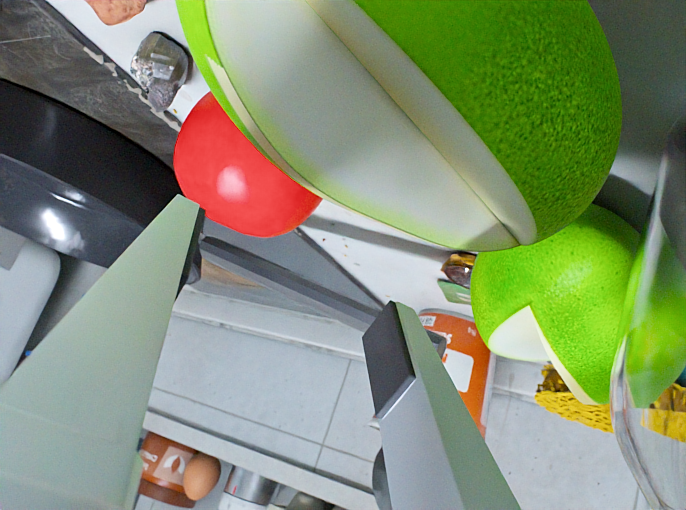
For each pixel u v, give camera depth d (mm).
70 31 274
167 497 754
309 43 145
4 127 324
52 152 330
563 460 546
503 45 123
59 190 513
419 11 118
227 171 222
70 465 71
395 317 165
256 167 223
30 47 298
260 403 711
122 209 348
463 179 175
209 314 790
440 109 135
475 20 120
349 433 647
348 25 134
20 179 513
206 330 794
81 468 71
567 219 164
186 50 266
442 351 333
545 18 127
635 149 229
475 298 269
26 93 341
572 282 227
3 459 67
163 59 255
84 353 91
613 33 181
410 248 404
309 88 147
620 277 226
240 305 773
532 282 234
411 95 143
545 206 149
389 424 146
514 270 239
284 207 235
